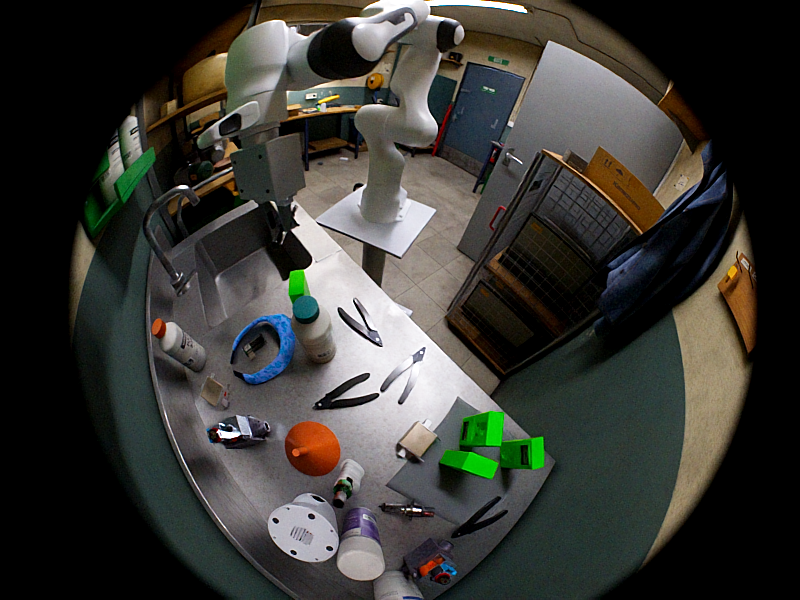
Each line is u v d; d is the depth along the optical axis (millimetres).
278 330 363
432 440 326
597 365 511
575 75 460
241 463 242
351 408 356
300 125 2192
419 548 221
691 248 173
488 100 2215
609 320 443
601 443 277
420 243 1959
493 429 286
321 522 154
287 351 357
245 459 249
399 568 193
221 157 618
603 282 541
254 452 263
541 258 1004
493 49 1411
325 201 2065
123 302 131
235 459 241
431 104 2445
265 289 640
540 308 976
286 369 363
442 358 446
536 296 908
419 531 249
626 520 81
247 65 74
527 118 908
